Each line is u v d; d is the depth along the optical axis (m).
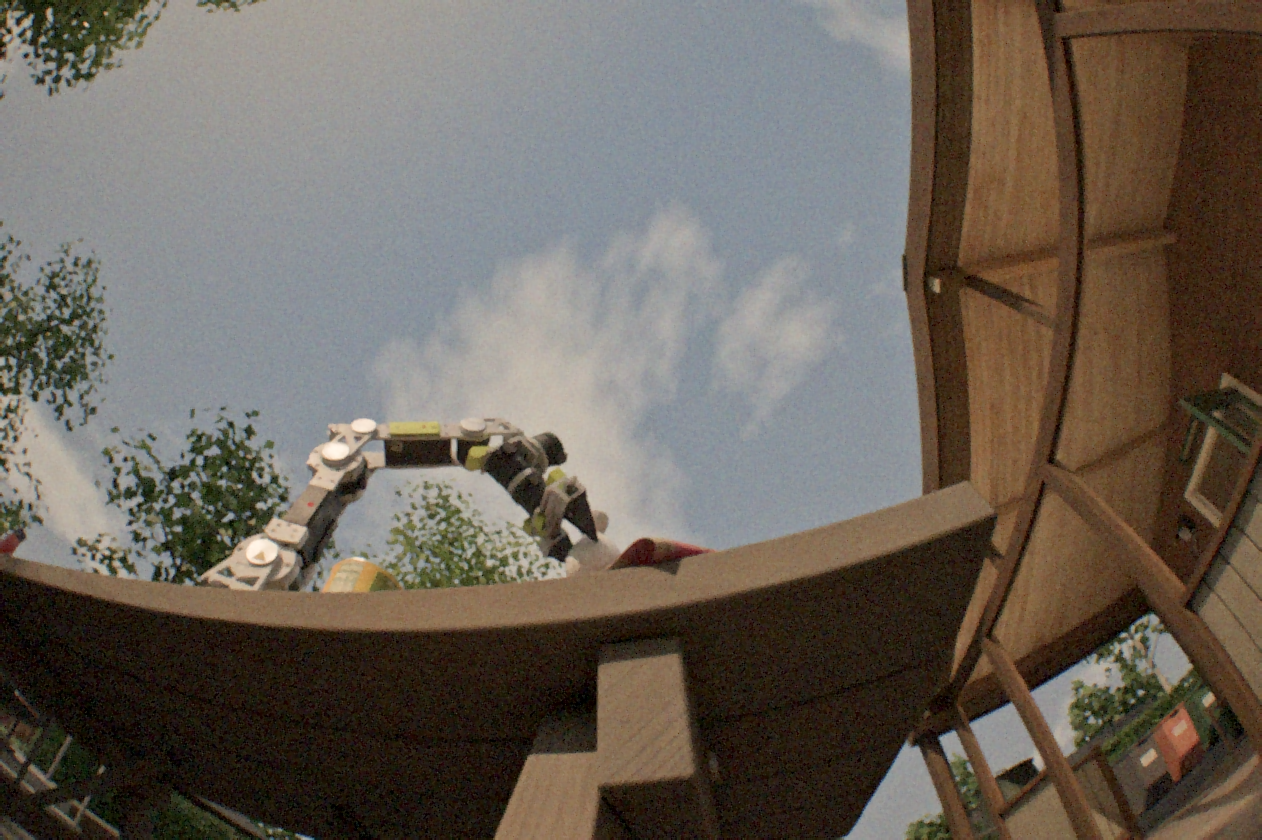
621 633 0.252
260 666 0.292
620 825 0.194
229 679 0.309
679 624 0.249
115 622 0.304
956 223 2.180
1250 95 0.874
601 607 0.256
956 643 2.595
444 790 0.363
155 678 0.341
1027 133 1.855
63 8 2.290
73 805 1.278
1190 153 1.631
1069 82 1.128
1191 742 1.463
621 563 0.287
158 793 0.545
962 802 2.044
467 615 0.266
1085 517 1.413
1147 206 2.036
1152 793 1.388
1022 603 2.533
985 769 1.926
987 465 2.457
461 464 0.847
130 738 0.508
